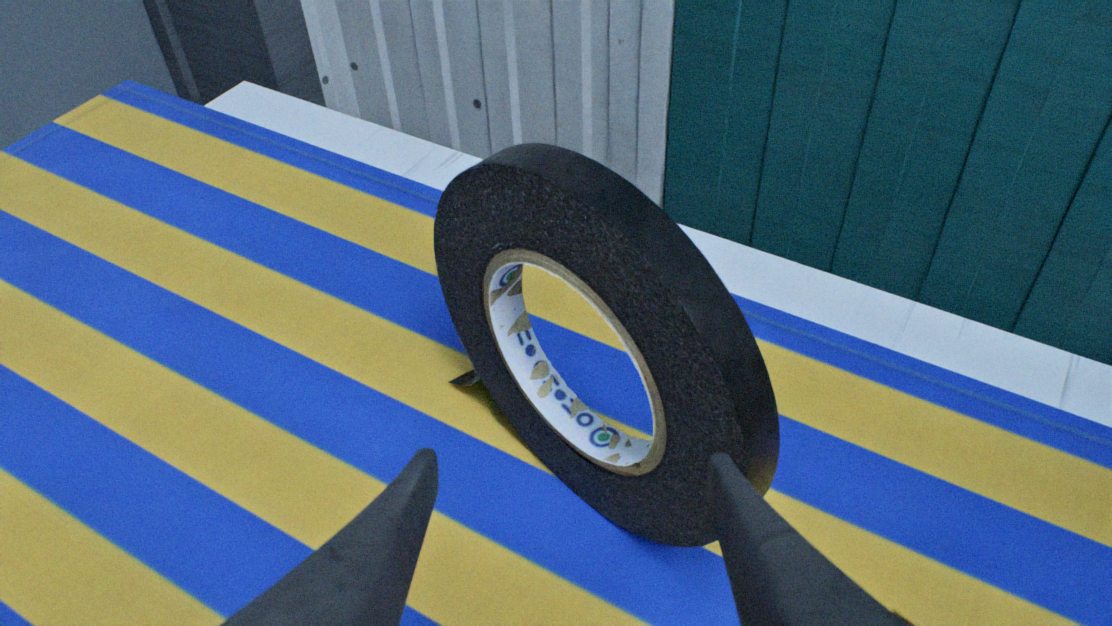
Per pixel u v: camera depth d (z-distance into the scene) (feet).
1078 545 0.800
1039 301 2.550
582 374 0.970
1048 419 0.902
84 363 1.011
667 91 2.790
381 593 0.360
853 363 0.966
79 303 1.084
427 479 0.469
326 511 0.856
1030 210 2.409
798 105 2.573
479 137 3.407
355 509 0.856
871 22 2.323
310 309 1.060
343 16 3.393
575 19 2.805
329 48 3.401
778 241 2.920
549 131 3.192
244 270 1.116
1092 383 0.946
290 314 1.056
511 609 0.777
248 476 0.889
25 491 0.886
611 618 0.767
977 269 2.594
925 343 0.997
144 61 3.388
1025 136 2.282
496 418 0.930
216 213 1.204
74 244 1.167
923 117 2.407
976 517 0.824
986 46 2.207
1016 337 0.998
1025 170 2.348
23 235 1.185
